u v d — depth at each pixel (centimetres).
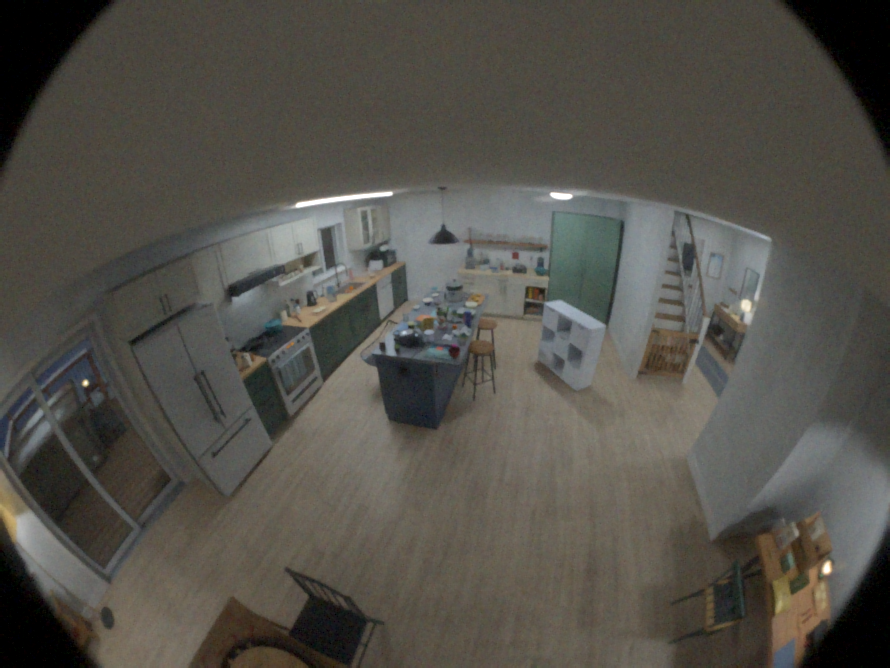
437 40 6.9
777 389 121.9
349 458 279.3
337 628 104.8
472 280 545.7
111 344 139.7
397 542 200.4
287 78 7.9
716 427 199.6
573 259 477.5
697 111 8.1
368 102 13.6
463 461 277.1
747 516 127.3
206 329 194.4
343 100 12.5
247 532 187.9
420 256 612.3
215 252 225.5
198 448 184.5
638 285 370.9
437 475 262.6
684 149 16.0
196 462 194.2
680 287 386.7
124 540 115.5
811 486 92.5
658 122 12.1
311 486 244.6
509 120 19.1
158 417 174.7
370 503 233.3
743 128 7.0
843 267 32.9
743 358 172.3
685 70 5.0
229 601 85.6
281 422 320.3
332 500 233.0
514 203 510.1
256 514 206.8
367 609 147.0
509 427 316.1
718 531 145.7
